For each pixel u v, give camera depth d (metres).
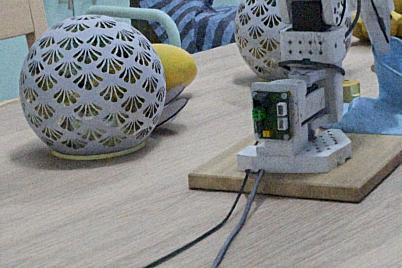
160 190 0.984
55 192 1.001
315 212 0.897
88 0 2.887
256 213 0.905
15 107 1.353
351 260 0.791
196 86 1.396
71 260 0.831
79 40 1.179
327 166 0.950
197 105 1.294
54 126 1.076
